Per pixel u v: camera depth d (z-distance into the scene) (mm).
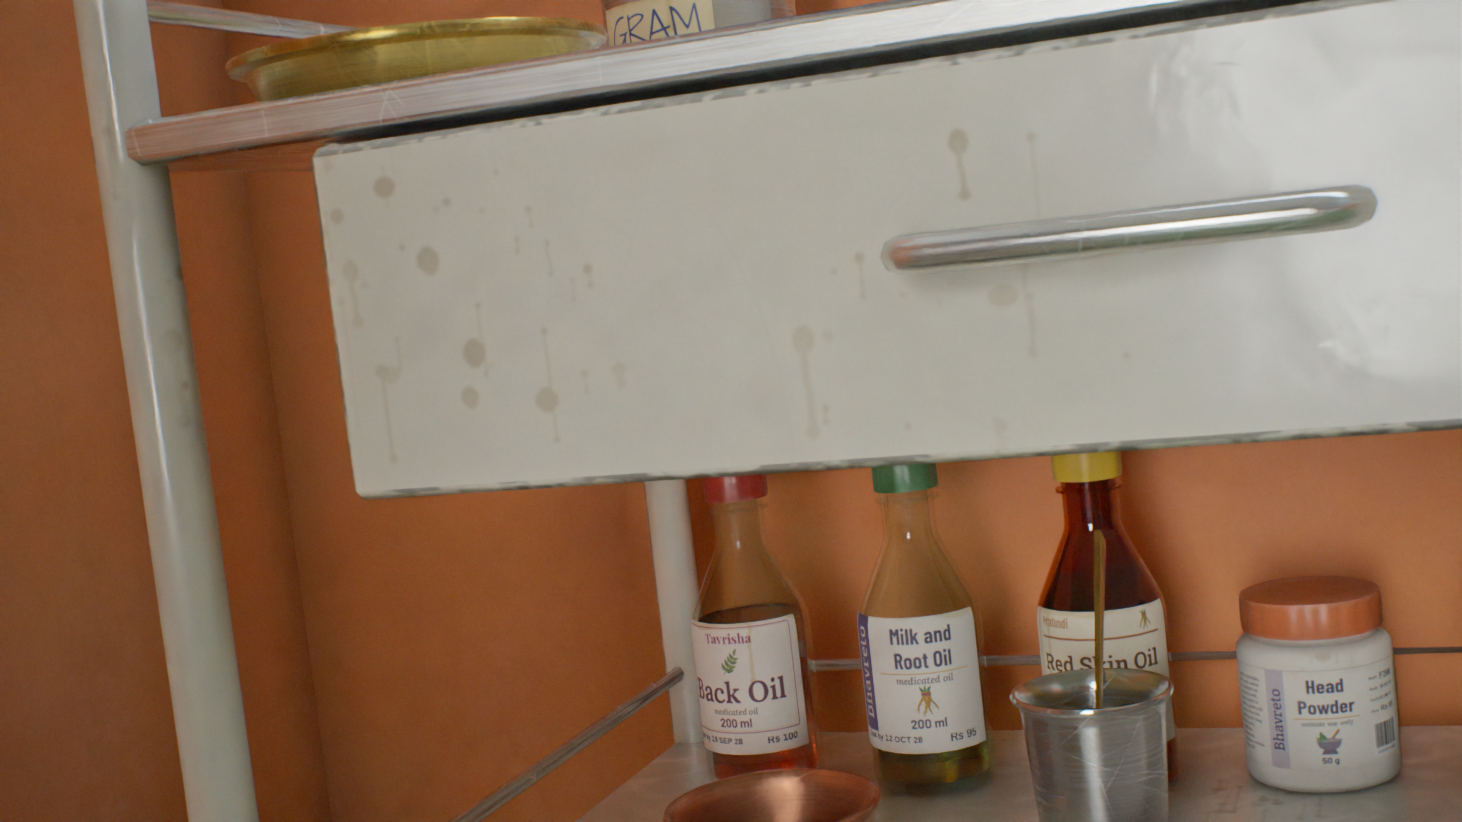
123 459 985
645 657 1051
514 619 1078
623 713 890
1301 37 441
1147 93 455
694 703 965
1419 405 441
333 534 1115
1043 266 469
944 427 483
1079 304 467
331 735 1134
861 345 489
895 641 824
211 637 587
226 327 1078
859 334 488
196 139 561
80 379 958
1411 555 898
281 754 1097
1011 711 979
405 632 1106
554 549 1063
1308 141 443
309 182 1091
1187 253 456
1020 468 961
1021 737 908
